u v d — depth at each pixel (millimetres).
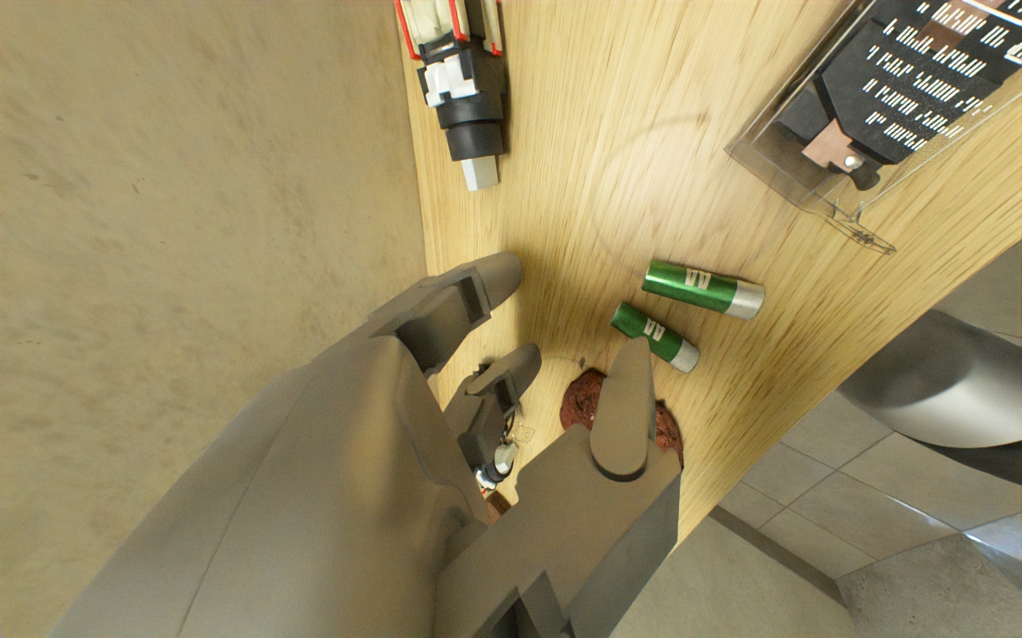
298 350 153
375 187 162
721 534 1129
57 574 117
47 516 110
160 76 97
